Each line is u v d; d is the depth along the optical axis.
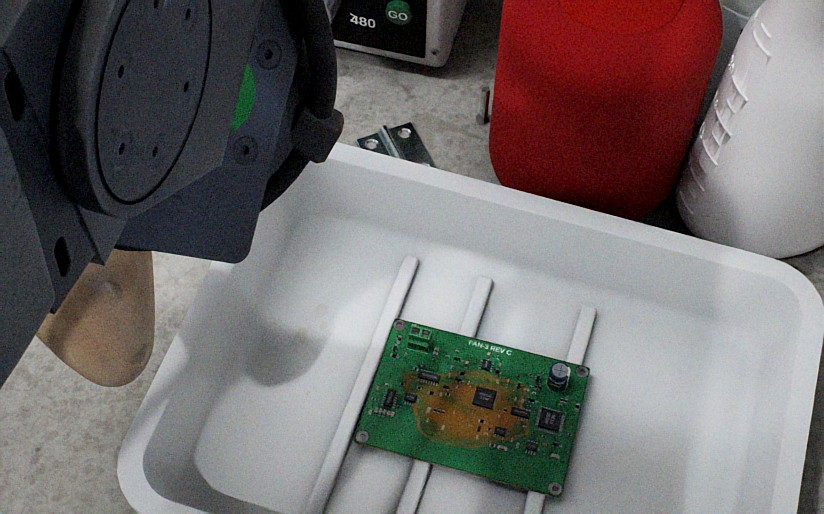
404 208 0.628
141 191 0.210
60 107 0.183
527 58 0.560
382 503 0.562
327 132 0.295
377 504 0.562
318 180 0.632
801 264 0.644
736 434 0.584
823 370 0.609
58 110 0.183
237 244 0.288
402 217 0.633
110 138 0.192
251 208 0.287
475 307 0.615
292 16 0.282
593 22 0.551
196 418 0.570
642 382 0.600
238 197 0.285
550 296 0.626
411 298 0.624
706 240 0.634
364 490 0.566
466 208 0.615
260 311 0.614
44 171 0.189
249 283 0.601
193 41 0.215
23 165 0.182
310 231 0.644
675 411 0.591
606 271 0.615
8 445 0.578
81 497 0.564
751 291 0.595
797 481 0.527
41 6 0.174
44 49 0.178
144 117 0.203
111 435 0.582
